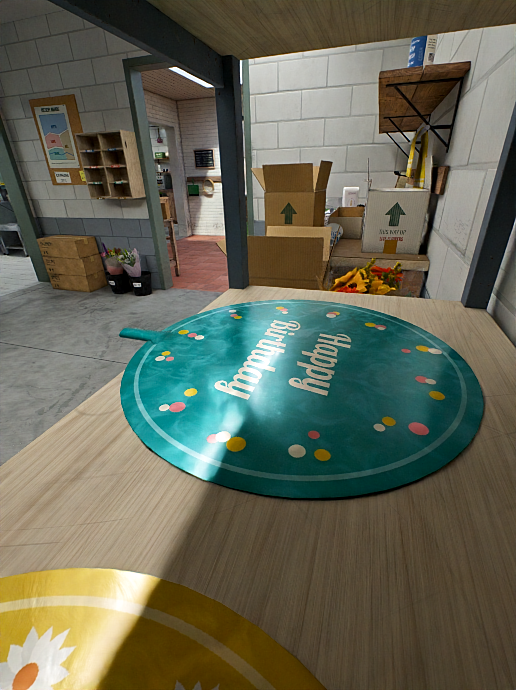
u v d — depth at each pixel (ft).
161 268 12.361
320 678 0.506
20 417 6.049
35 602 0.599
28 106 11.117
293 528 0.722
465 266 2.515
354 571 0.641
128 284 12.503
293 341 1.509
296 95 8.648
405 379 1.213
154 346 1.499
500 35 2.383
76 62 9.994
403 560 0.657
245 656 0.525
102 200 11.870
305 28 1.389
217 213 23.322
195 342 1.525
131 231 12.078
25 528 0.736
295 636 0.552
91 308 11.097
